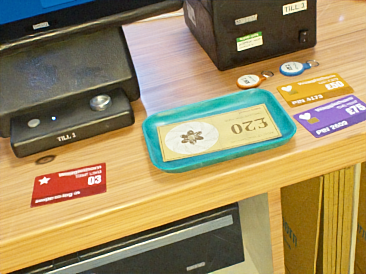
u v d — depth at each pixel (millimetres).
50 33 614
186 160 572
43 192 572
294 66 700
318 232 774
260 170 559
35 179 594
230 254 622
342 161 585
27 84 659
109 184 567
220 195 564
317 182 726
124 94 664
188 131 615
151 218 555
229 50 701
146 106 688
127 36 886
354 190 752
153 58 801
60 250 546
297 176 579
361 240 912
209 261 619
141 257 584
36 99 659
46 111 658
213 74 730
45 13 616
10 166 626
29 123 635
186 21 851
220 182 553
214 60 726
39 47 632
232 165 560
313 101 632
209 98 679
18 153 620
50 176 594
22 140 614
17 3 615
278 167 564
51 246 539
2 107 653
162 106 682
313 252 806
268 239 729
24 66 659
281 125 594
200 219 577
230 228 597
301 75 689
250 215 798
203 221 579
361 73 669
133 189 554
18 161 632
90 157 614
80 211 539
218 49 698
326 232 785
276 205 680
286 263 955
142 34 882
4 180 605
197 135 606
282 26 701
